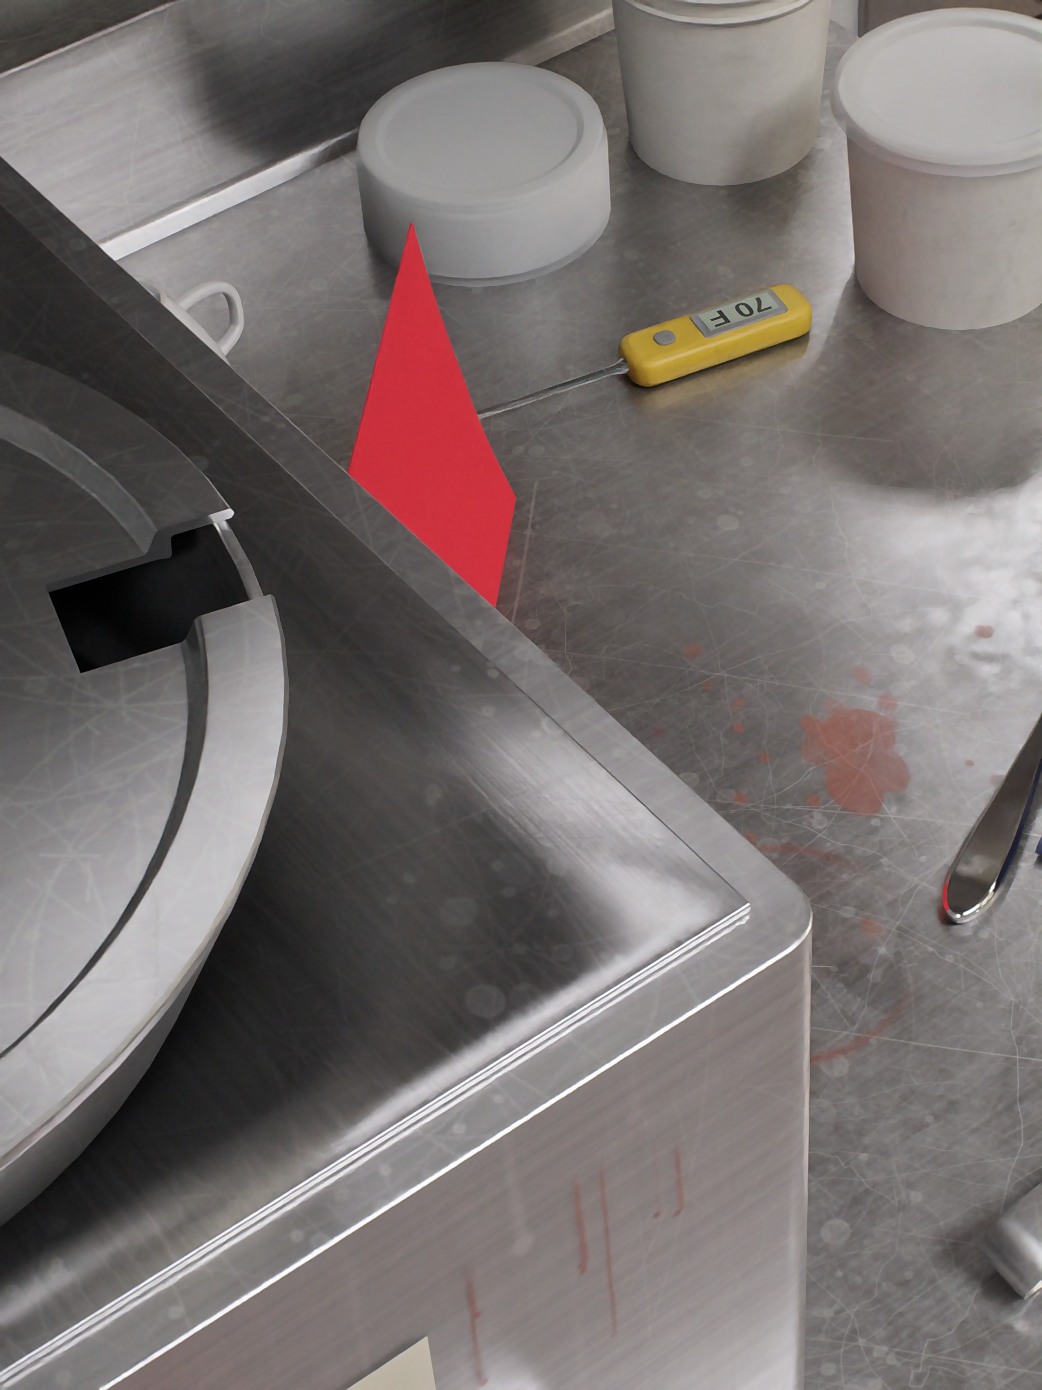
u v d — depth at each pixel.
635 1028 0.541
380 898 0.565
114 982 0.493
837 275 1.123
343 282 1.139
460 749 0.592
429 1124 0.529
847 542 1.014
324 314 1.125
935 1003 0.866
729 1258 0.614
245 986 0.551
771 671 0.971
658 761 0.590
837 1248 0.807
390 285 1.136
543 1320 0.578
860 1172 0.825
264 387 1.096
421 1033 0.541
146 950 0.498
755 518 1.026
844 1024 0.863
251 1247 0.512
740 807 0.928
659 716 0.959
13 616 0.568
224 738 0.533
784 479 1.040
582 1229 0.566
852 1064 0.852
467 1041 0.539
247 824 0.517
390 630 0.619
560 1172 0.548
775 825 0.921
